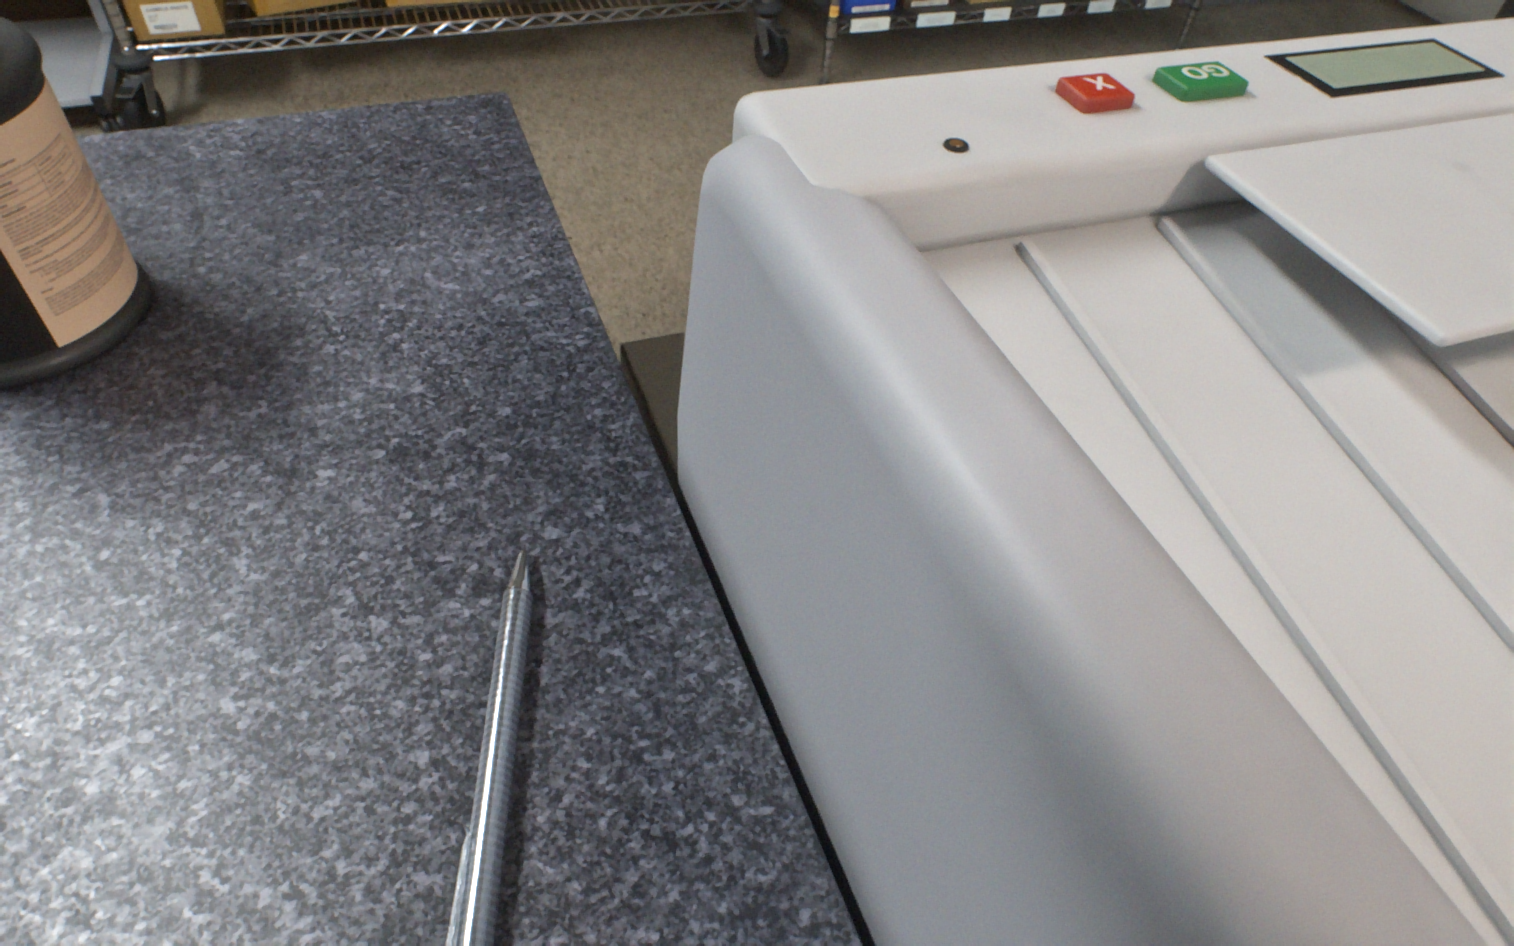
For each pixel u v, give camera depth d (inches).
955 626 6.23
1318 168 9.22
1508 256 8.33
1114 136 9.22
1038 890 5.92
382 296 15.26
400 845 9.35
